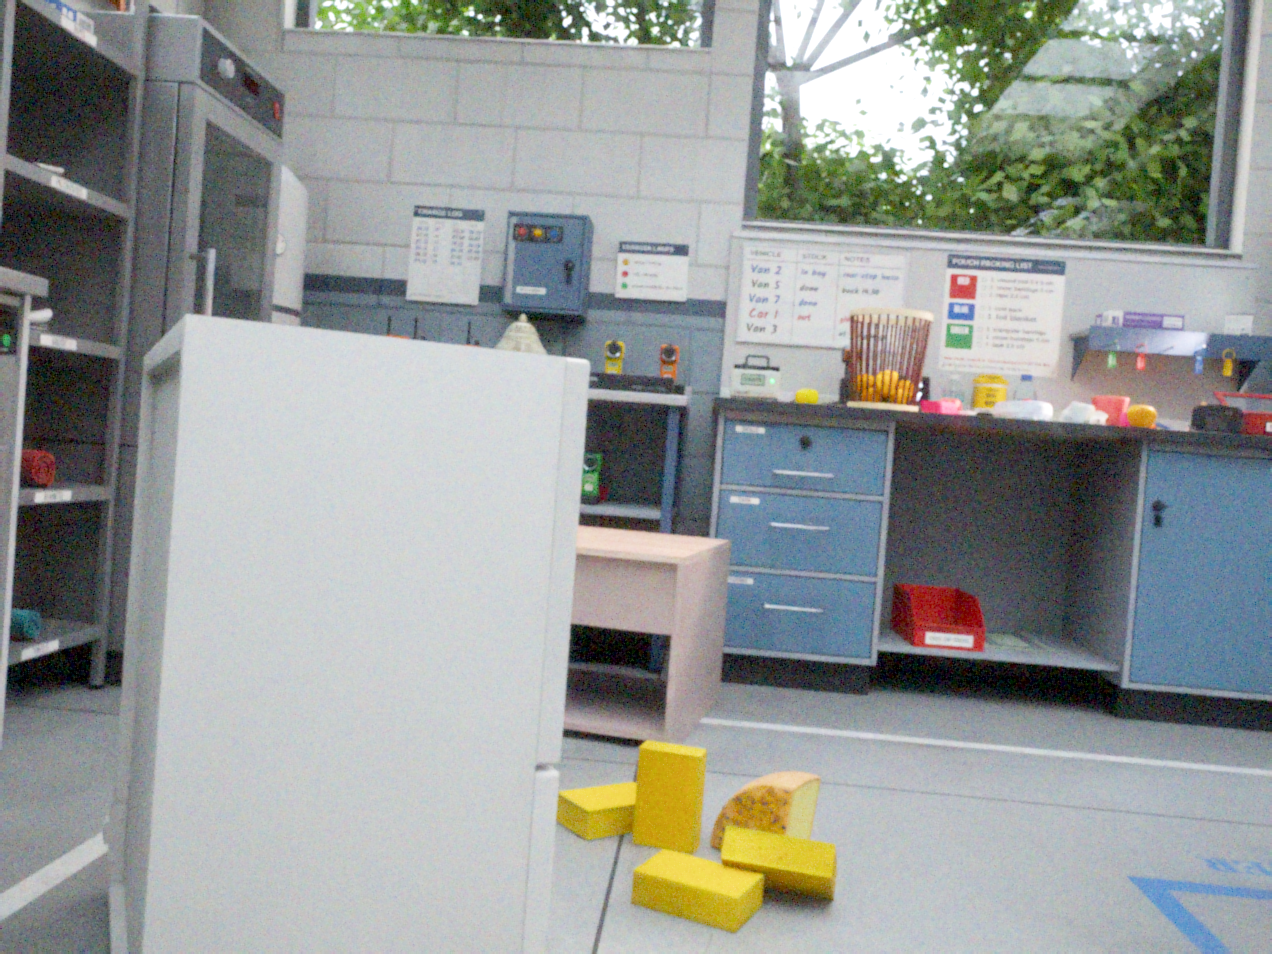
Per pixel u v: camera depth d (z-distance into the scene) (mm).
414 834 957
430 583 952
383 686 938
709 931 1570
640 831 1890
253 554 885
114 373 2645
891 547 3778
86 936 1414
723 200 3838
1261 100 3702
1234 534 3151
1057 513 3735
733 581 3257
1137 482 3181
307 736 912
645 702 2801
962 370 3744
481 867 987
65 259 2689
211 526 870
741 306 3793
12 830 1747
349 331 3941
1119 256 3700
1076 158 7853
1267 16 3696
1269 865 2034
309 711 912
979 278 3736
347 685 925
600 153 3868
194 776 874
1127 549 3218
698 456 3858
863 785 2350
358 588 925
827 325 3772
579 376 1004
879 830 2065
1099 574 3429
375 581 931
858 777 2407
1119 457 3337
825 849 1658
